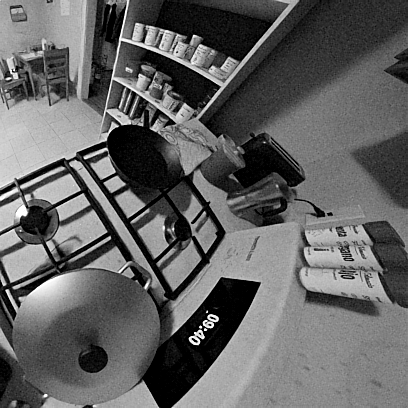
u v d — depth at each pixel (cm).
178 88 72.3
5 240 34.0
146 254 29.1
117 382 9.8
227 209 32.0
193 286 24.3
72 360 11.2
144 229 35.3
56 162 39.8
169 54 45.0
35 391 10.3
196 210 37.2
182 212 37.0
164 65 69.8
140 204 38.4
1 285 26.7
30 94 219.7
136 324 13.4
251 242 19.9
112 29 199.3
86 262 32.1
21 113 191.6
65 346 12.2
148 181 35.4
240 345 7.7
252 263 15.9
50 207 32.9
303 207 18.9
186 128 47.2
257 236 19.5
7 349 18.7
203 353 10.0
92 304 15.0
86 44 121.4
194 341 12.4
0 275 30.1
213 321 13.2
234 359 7.0
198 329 13.9
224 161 27.9
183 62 42.1
